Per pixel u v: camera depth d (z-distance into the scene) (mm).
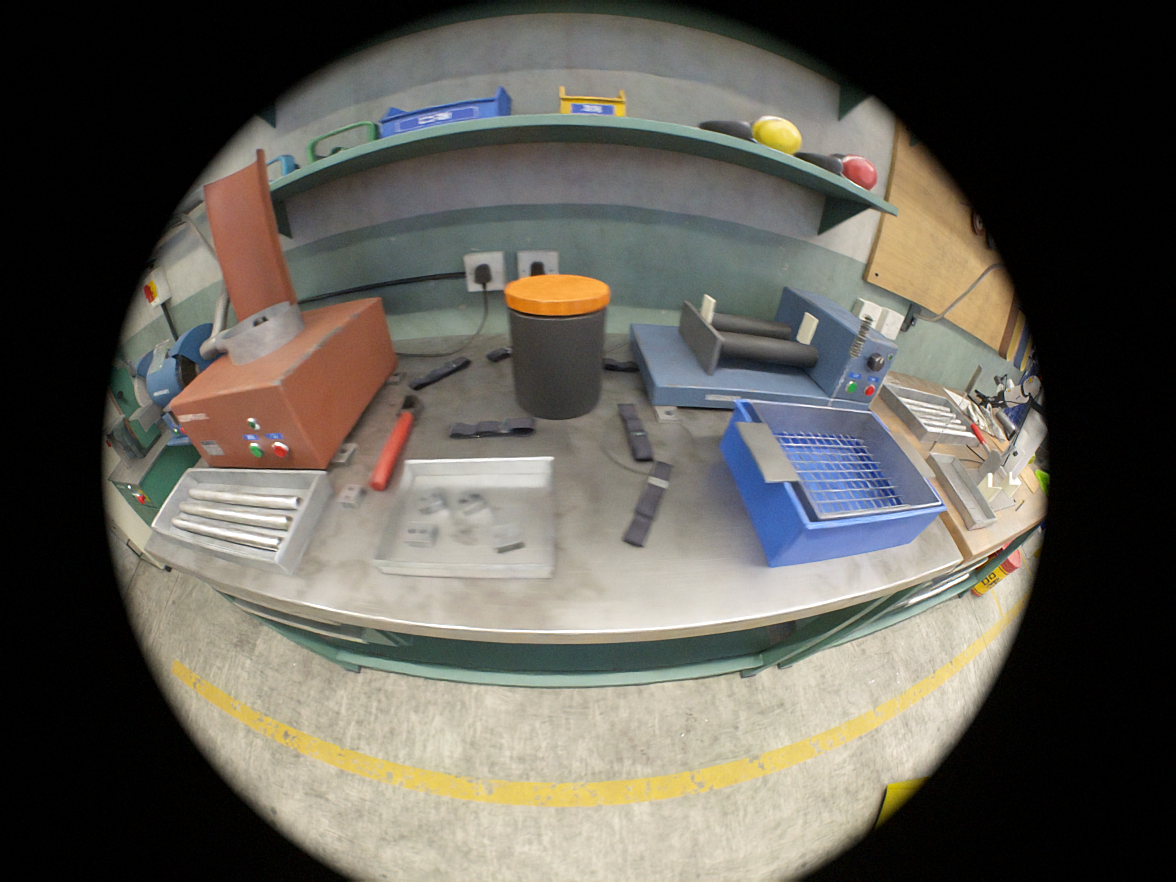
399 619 292
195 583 955
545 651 871
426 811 593
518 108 422
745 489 409
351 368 473
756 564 346
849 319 501
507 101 376
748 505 400
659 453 478
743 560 351
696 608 312
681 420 537
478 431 484
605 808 647
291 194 431
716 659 844
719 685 912
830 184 370
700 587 329
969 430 569
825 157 346
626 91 397
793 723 779
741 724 808
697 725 822
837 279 648
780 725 783
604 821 616
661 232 618
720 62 318
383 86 332
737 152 372
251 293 387
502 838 562
